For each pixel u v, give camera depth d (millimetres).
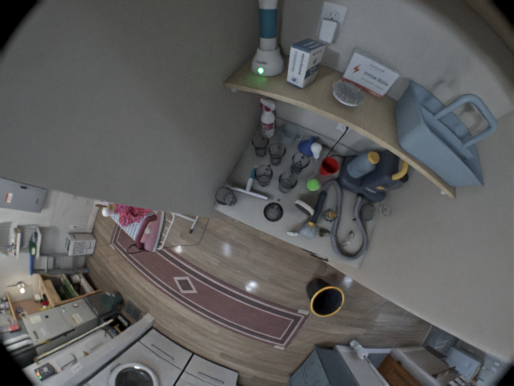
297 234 697
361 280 589
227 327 1305
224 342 1251
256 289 1430
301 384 812
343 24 209
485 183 159
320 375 760
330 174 689
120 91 129
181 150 345
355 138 641
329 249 678
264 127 715
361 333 1228
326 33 239
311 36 285
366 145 641
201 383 752
